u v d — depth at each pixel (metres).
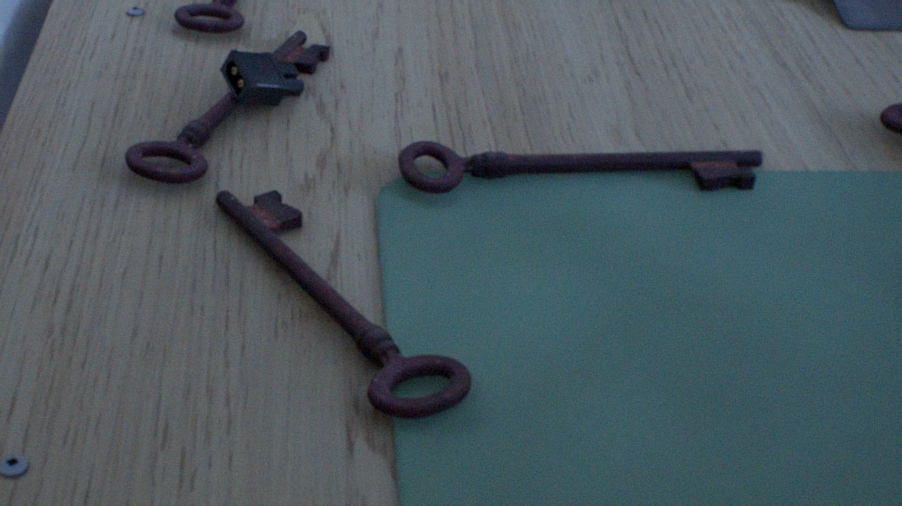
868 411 0.391
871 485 0.365
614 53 0.597
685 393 0.399
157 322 0.434
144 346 0.424
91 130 0.544
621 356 0.414
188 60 0.597
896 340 0.419
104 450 0.383
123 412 0.397
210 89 0.573
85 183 0.508
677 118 0.545
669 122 0.543
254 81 0.542
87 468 0.377
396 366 0.400
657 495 0.363
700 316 0.431
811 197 0.490
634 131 0.537
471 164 0.500
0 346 0.425
